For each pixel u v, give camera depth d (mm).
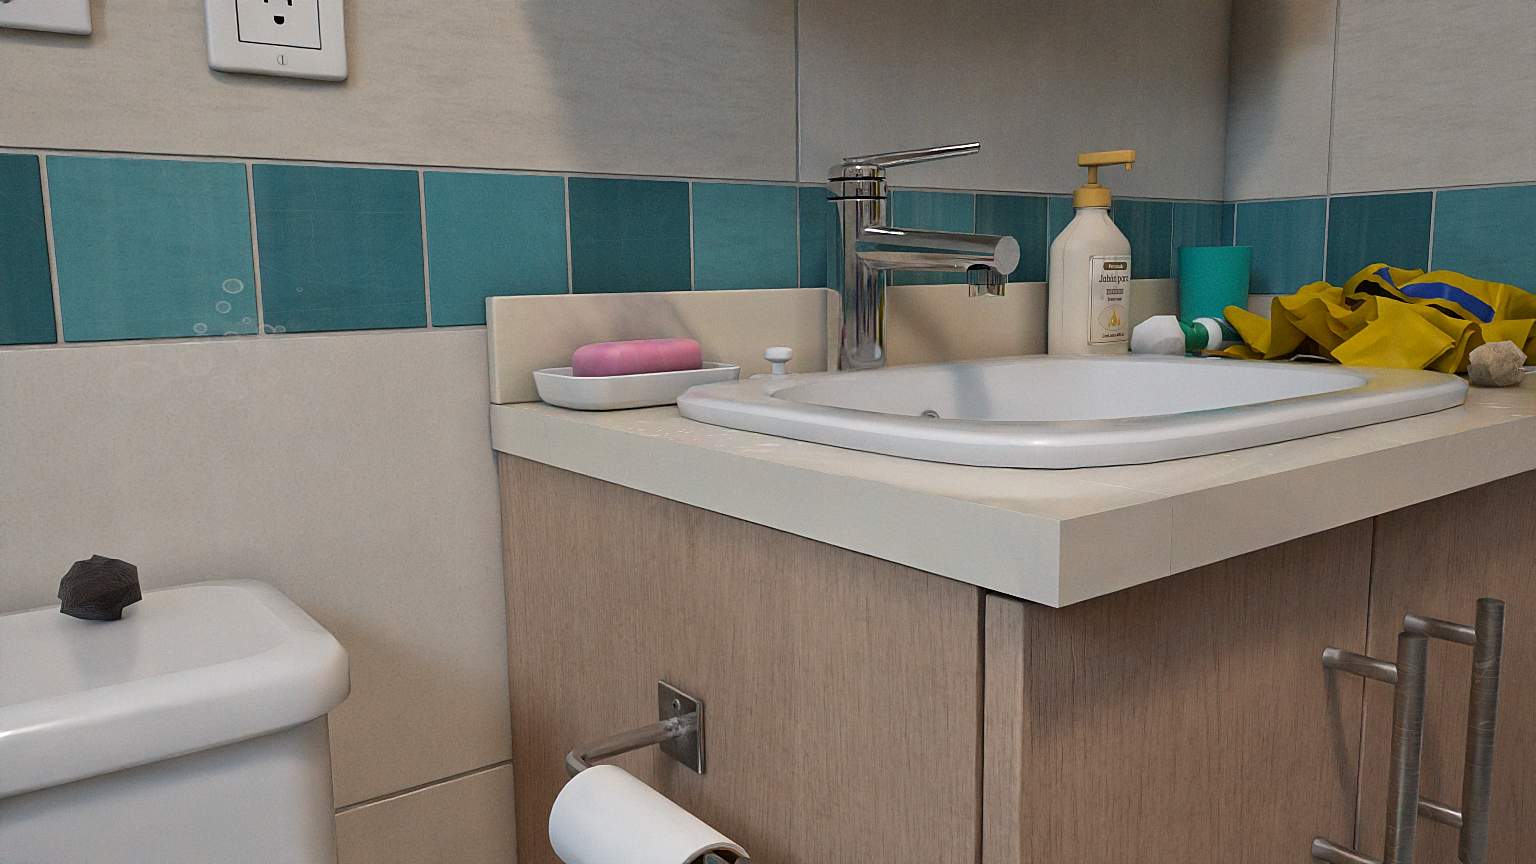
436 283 714
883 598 453
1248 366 798
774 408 577
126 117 603
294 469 673
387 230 692
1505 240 1015
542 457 684
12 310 581
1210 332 1006
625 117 782
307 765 516
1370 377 702
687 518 566
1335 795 556
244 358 650
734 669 545
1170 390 842
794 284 885
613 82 773
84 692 464
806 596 493
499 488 754
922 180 956
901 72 930
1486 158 1021
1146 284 1134
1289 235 1173
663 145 802
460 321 726
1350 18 1104
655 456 577
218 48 619
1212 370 818
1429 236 1066
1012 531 390
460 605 745
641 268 802
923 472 465
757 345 850
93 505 612
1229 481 436
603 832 479
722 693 555
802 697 503
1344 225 1128
